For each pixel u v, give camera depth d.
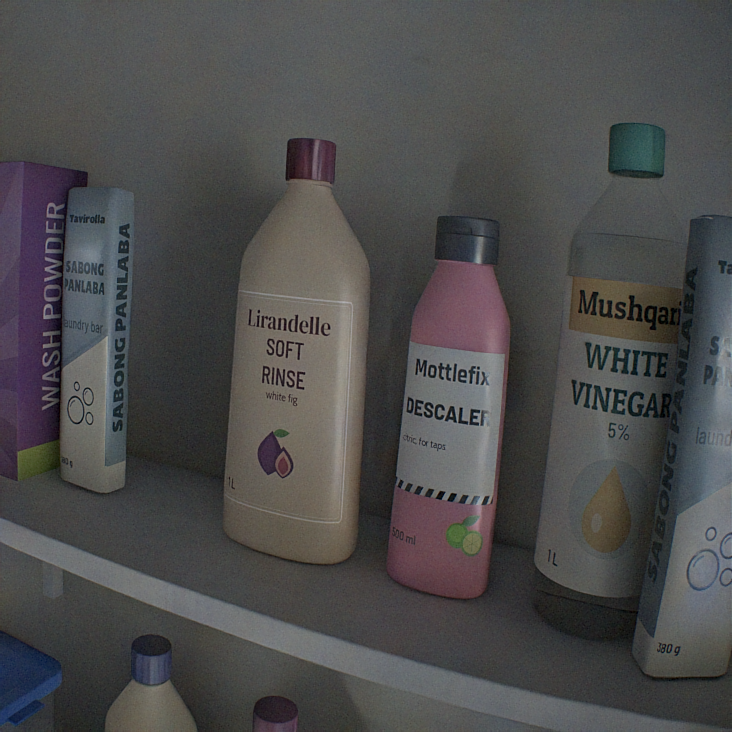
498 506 0.530
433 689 0.358
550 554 0.398
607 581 0.372
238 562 0.472
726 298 0.310
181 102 0.638
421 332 0.436
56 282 0.606
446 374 0.427
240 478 0.493
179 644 0.684
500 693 0.341
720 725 0.287
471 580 0.431
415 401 0.440
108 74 0.675
